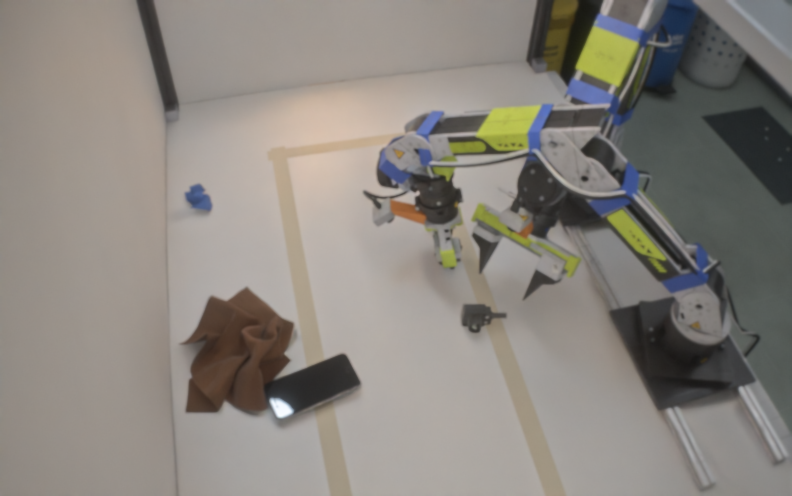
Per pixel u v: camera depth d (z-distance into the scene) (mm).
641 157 2655
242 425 927
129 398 714
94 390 594
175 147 1313
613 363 1009
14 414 410
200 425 924
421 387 976
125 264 810
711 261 891
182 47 1303
